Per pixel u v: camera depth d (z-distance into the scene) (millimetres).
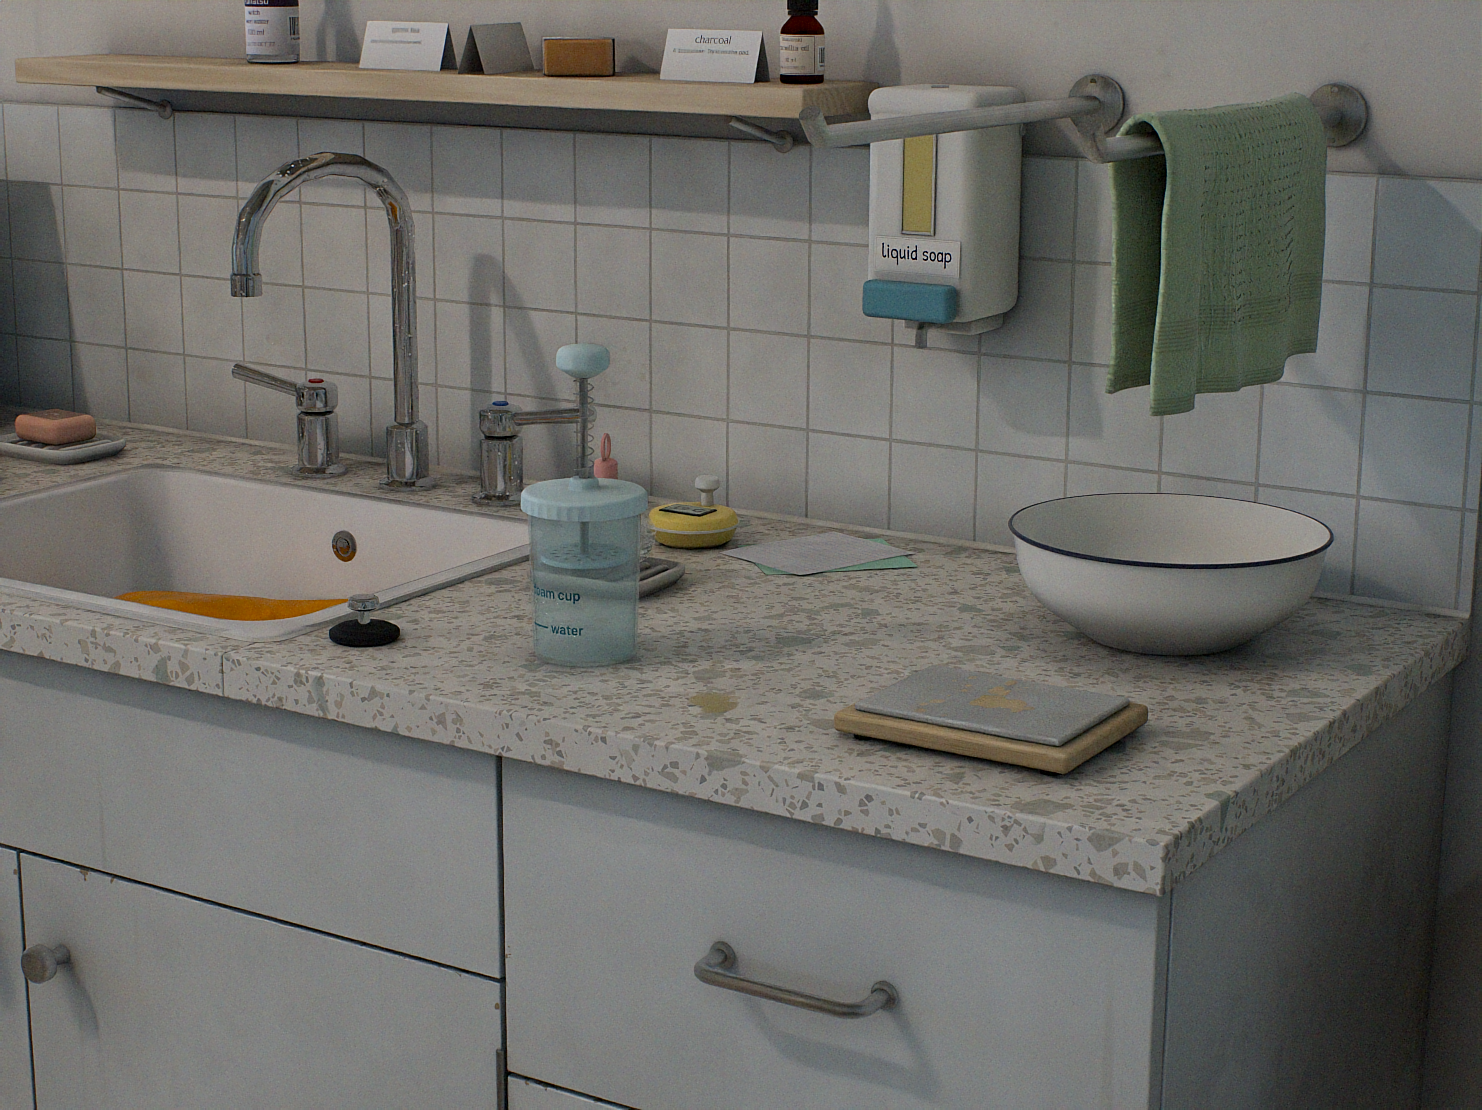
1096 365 1878
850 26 1942
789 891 1480
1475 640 1774
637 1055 1566
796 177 1983
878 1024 1464
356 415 2273
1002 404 1926
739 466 2065
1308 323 1701
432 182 2176
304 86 2094
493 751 1551
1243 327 1600
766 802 1449
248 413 2343
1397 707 1643
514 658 1652
